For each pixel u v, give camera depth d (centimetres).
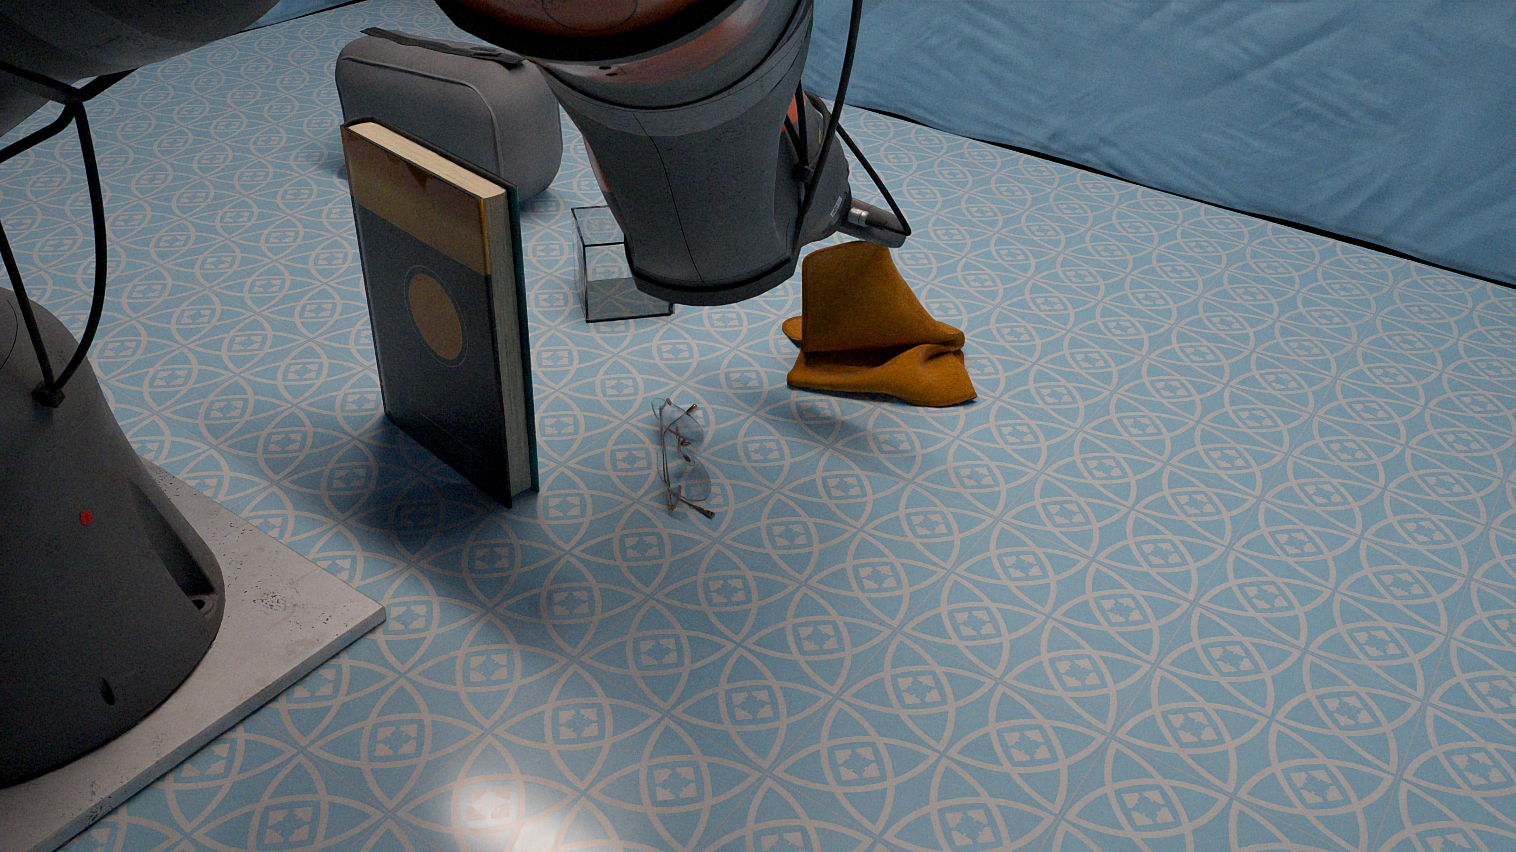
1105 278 120.8
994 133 148.9
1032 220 131.2
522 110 119.5
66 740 66.0
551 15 34.8
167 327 106.3
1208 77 131.3
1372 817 68.3
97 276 55.0
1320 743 72.6
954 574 83.7
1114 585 83.4
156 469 88.0
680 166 59.7
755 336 108.9
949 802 68.0
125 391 98.0
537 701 72.9
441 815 66.0
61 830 63.1
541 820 66.0
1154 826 67.2
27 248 117.2
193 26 43.3
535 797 67.2
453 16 35.9
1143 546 87.0
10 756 64.6
